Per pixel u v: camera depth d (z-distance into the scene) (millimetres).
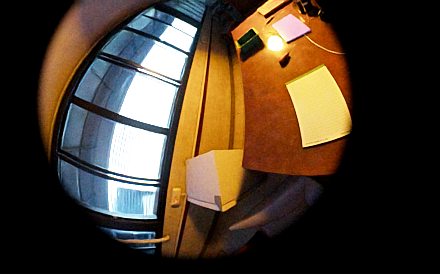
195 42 1504
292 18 212
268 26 389
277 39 333
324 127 108
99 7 331
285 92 283
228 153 657
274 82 340
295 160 168
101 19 469
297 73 237
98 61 842
